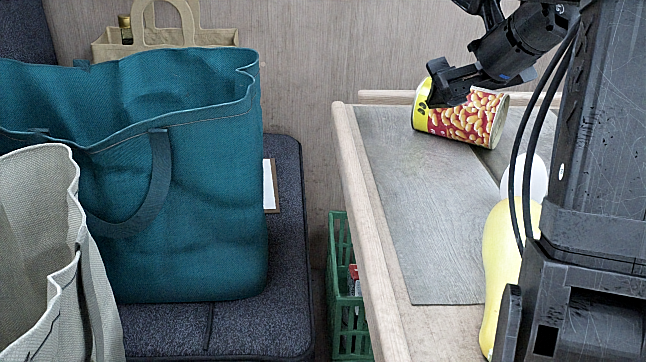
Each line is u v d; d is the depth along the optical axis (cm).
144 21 124.5
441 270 50.3
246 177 73.5
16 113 83.4
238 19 125.6
